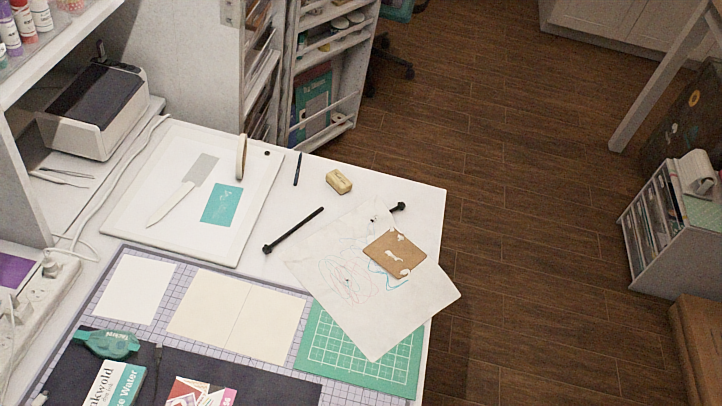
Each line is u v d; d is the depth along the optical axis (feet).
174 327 3.157
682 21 10.819
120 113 3.912
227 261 3.489
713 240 6.343
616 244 7.752
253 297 3.376
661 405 6.141
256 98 4.956
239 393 2.959
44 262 3.053
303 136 7.577
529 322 6.605
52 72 4.492
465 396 5.827
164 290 3.307
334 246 3.726
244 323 3.248
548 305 6.829
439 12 11.551
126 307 3.191
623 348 6.576
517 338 6.424
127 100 3.937
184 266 3.446
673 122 8.245
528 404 5.884
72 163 3.873
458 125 9.011
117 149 4.035
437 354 6.109
